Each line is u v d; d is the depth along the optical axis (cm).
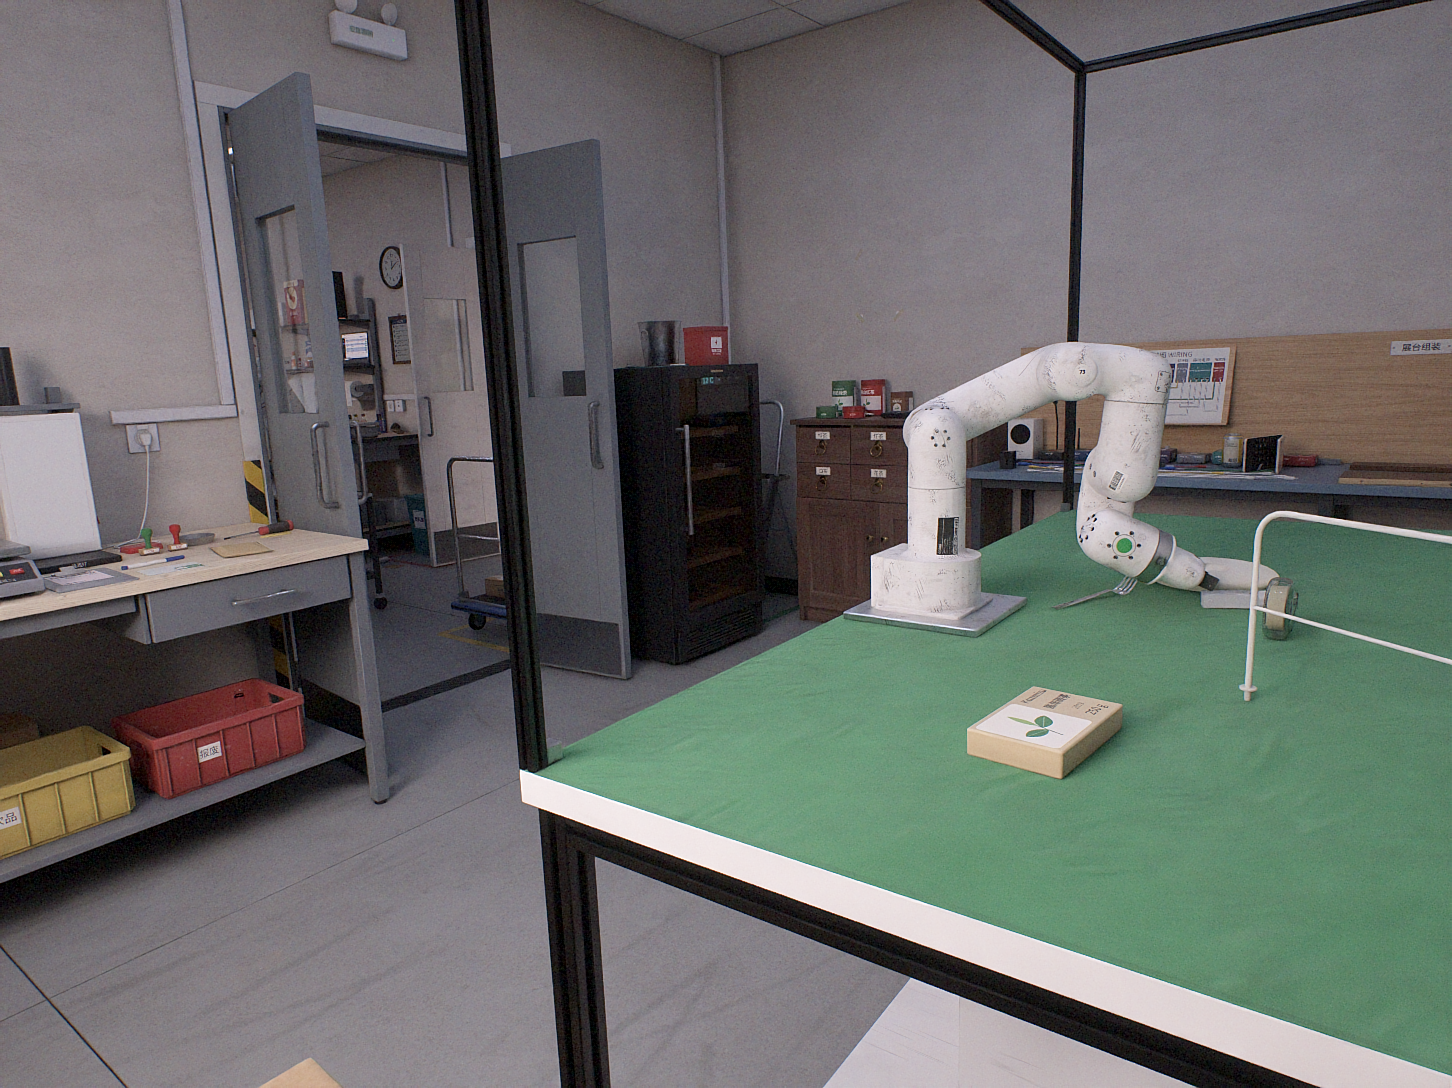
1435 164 313.6
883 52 425.7
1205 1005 52.9
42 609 203.9
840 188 450.6
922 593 129.2
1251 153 345.2
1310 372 343.9
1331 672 103.7
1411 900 61.0
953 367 430.6
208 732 244.6
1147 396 122.7
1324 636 116.5
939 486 127.8
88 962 206.2
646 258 445.6
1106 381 123.7
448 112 354.2
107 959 207.0
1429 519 330.9
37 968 204.8
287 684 321.2
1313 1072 50.1
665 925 211.2
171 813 233.3
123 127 270.2
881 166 435.7
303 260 269.3
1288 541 173.3
